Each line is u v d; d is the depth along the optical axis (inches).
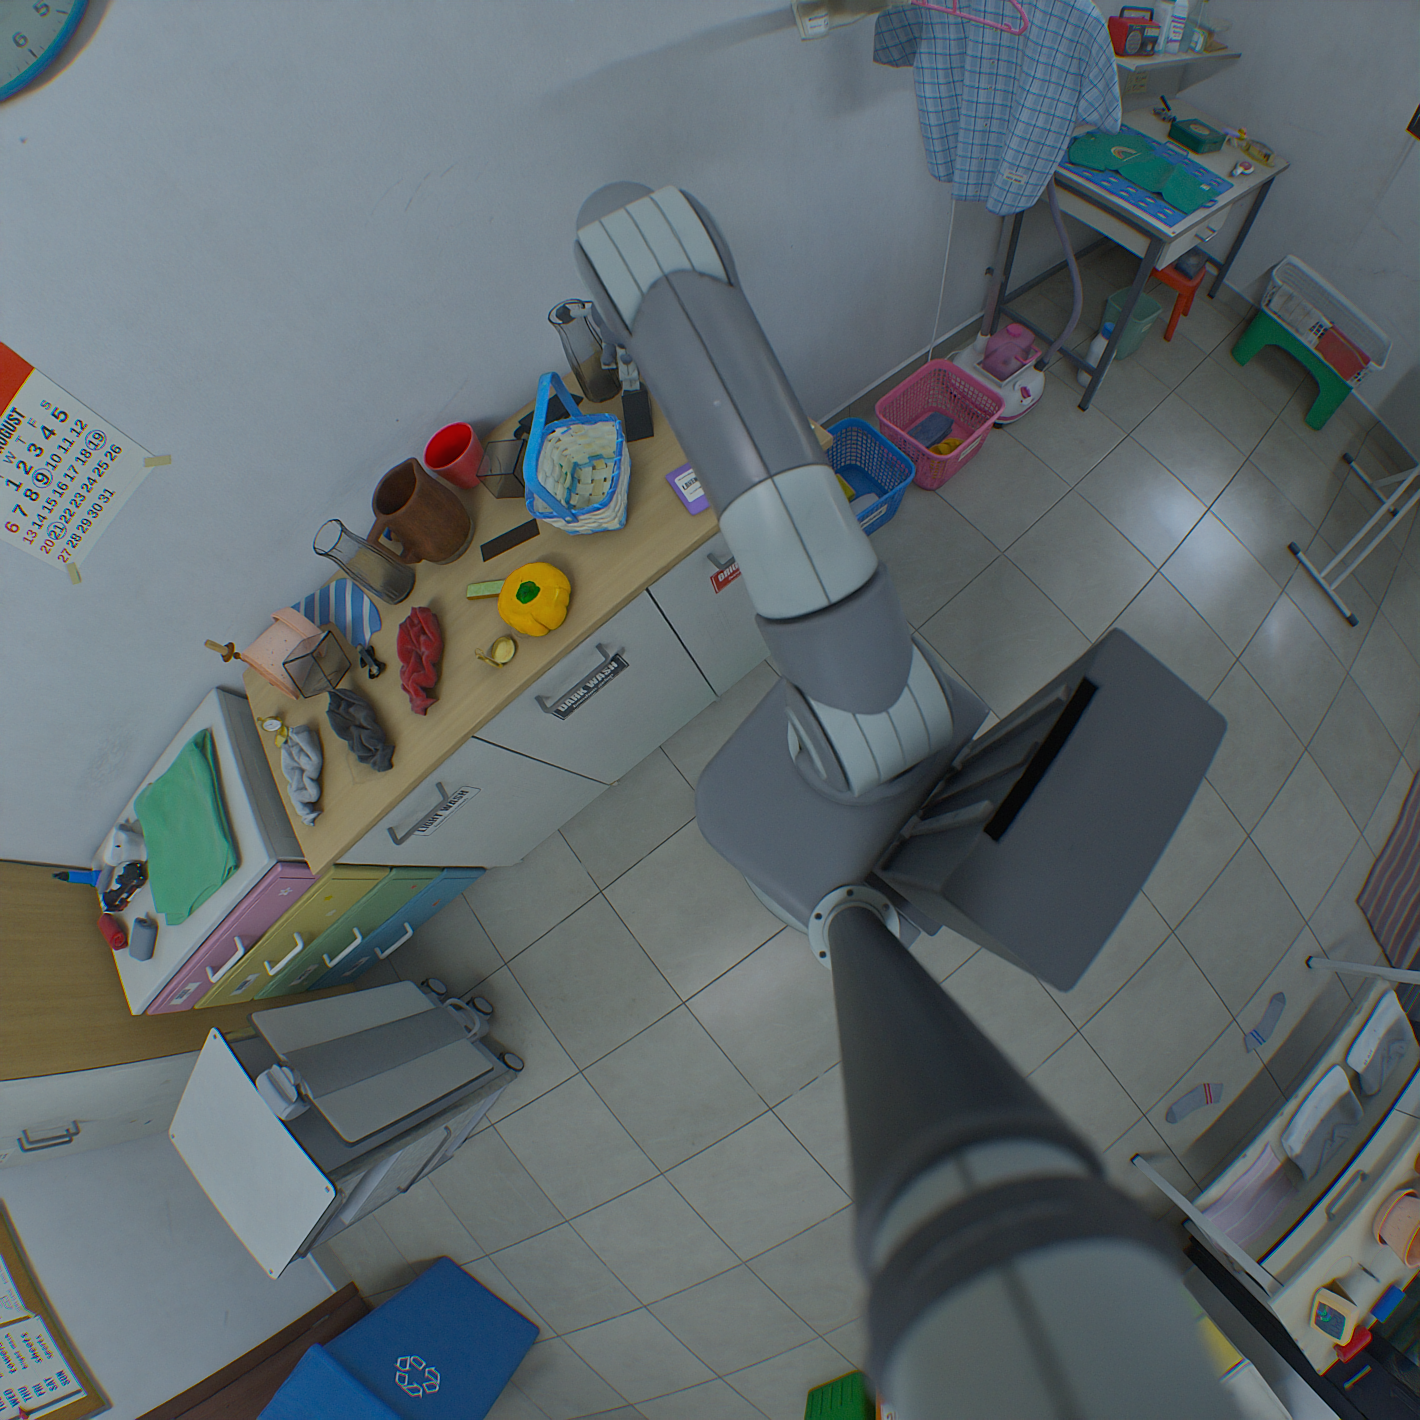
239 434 28.89
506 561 38.73
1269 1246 27.18
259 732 39.95
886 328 63.34
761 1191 52.85
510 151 25.72
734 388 14.04
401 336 31.90
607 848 66.77
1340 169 32.82
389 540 40.90
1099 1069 49.20
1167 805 10.69
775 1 23.28
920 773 20.03
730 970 60.66
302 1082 32.47
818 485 15.06
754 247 43.01
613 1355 47.98
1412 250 30.99
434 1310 44.81
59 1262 22.45
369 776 36.66
